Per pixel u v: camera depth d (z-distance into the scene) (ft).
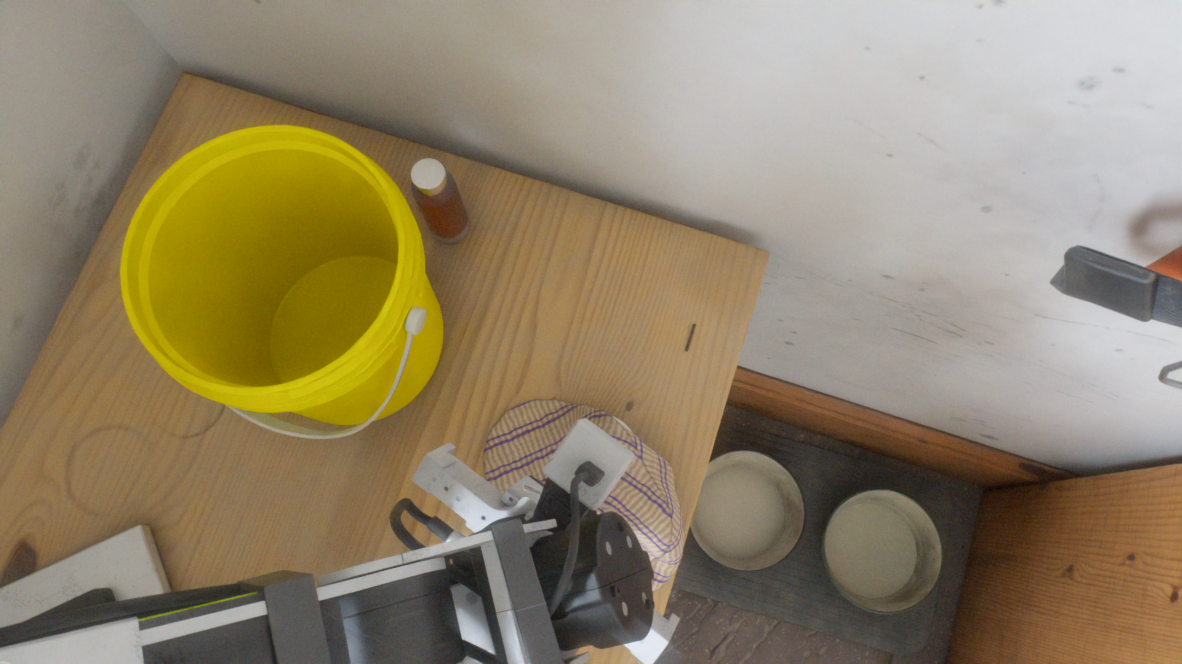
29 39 1.955
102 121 2.277
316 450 2.151
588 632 1.220
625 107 1.909
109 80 2.254
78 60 2.124
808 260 2.391
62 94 2.108
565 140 2.167
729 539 4.077
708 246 2.299
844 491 4.165
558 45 1.755
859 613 4.016
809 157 1.856
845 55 1.486
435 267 2.279
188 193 1.691
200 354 1.732
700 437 2.166
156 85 2.447
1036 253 1.929
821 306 2.704
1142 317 1.363
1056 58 1.322
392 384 1.915
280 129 1.655
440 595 1.151
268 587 1.018
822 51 1.496
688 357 2.220
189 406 2.178
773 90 1.659
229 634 0.981
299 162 1.761
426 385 2.196
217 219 1.817
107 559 2.026
